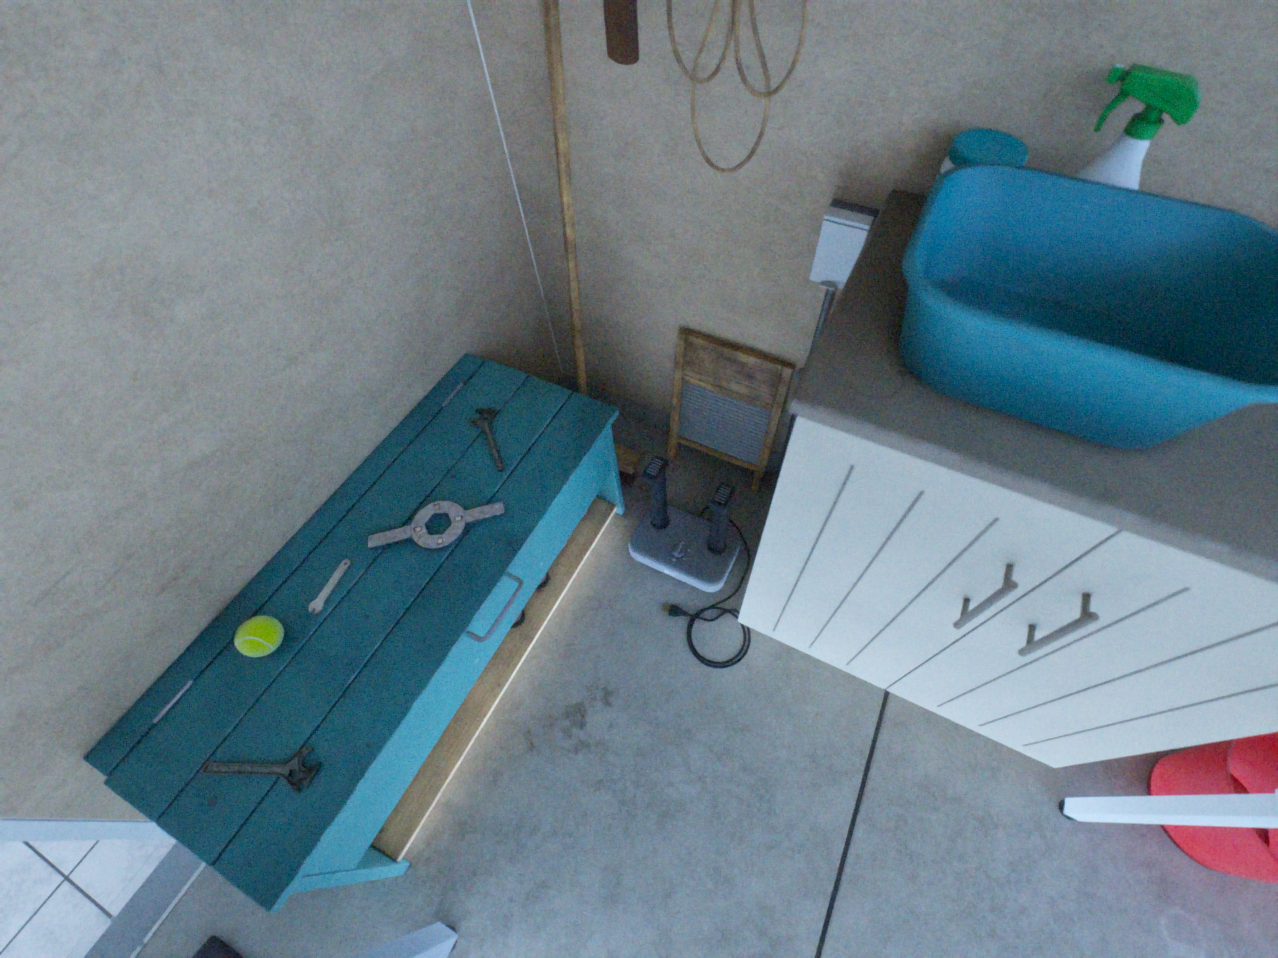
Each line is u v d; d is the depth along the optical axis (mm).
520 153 1180
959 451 613
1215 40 627
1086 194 654
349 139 875
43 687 768
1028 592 758
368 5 827
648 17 868
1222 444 613
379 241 991
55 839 859
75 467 710
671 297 1306
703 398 1480
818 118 871
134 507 789
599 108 1022
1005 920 1092
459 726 1244
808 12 718
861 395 660
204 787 825
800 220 1015
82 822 888
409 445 1172
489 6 967
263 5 711
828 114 860
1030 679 936
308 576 1006
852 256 953
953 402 652
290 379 934
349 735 860
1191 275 655
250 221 789
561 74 937
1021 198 684
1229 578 581
